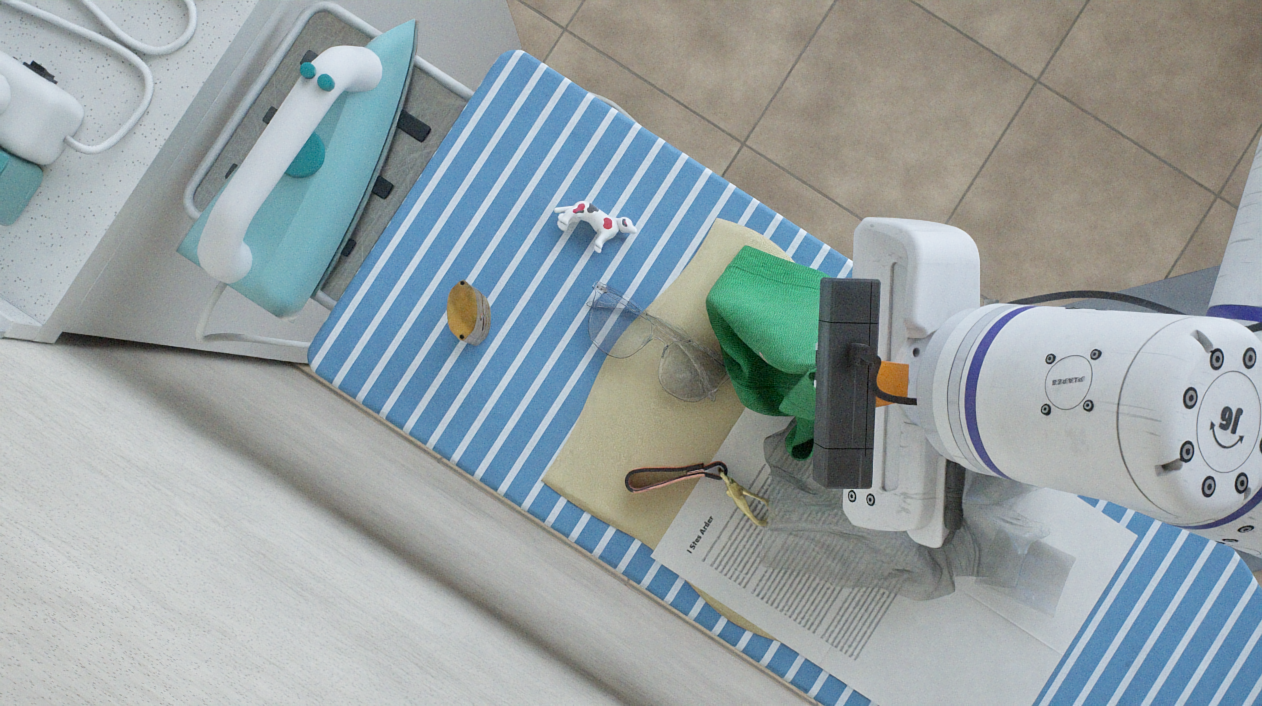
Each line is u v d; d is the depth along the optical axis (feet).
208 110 3.657
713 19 6.516
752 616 3.521
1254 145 6.470
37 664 1.785
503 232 3.575
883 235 2.617
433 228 3.577
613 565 3.538
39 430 2.804
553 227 3.575
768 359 3.173
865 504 2.695
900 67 6.499
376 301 3.569
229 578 2.648
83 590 2.127
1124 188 6.465
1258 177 2.393
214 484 3.280
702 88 6.501
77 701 1.755
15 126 3.291
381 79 3.503
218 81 3.604
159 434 3.417
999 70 6.495
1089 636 3.516
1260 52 6.490
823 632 3.518
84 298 3.637
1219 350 1.994
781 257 3.564
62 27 3.524
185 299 4.342
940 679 3.510
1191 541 3.526
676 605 3.531
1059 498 3.529
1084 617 3.515
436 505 5.033
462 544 4.592
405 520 4.368
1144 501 2.052
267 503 3.430
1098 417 2.042
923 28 6.507
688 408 3.549
